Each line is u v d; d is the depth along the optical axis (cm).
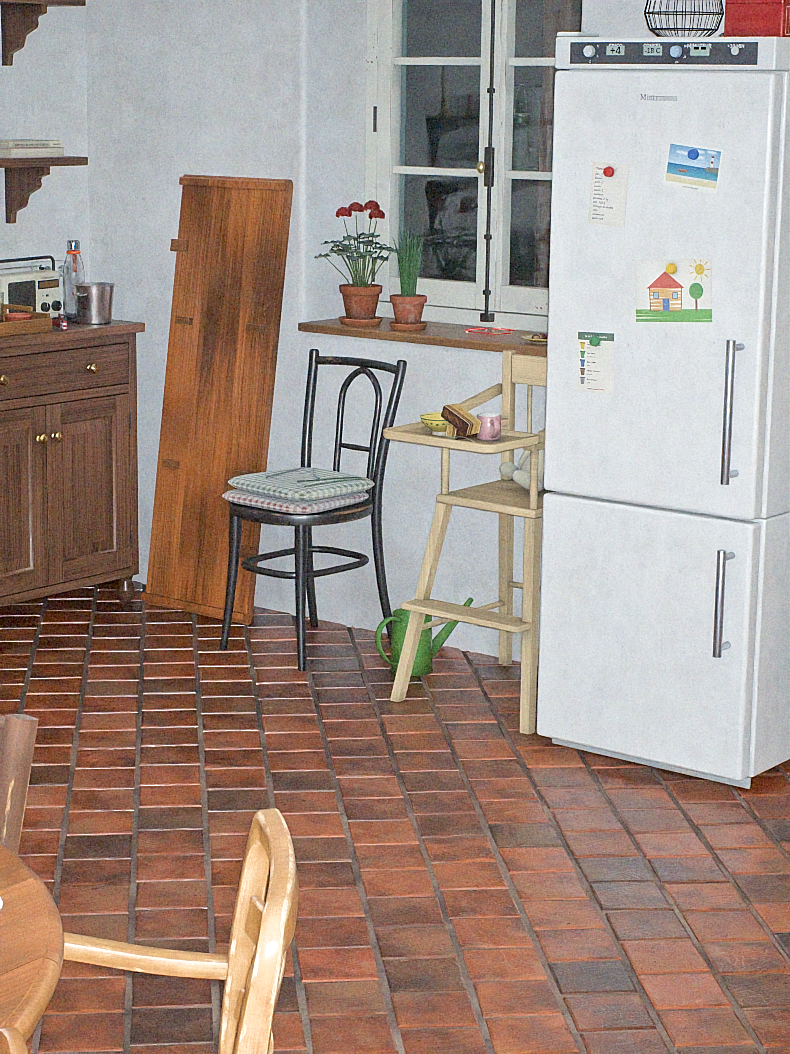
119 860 476.7
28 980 226.5
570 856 484.5
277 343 676.0
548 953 429.0
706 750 527.4
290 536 695.2
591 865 477.7
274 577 702.2
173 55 694.9
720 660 521.0
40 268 703.3
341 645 661.4
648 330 519.5
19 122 700.1
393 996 407.7
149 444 728.3
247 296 680.3
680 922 445.7
